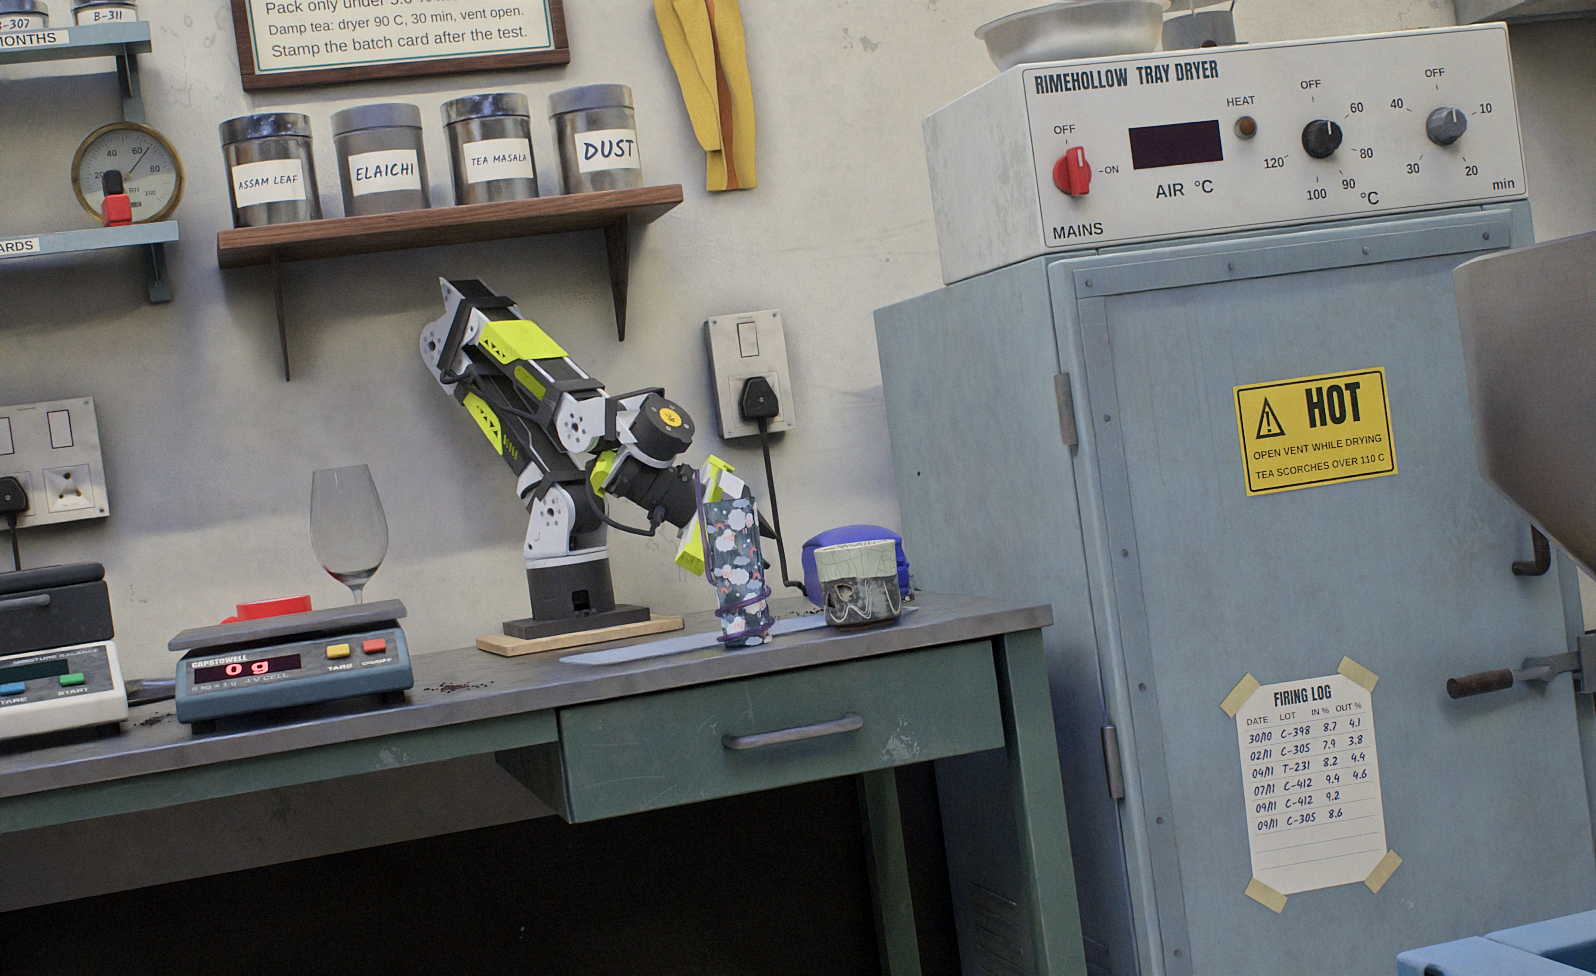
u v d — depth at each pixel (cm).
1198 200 217.7
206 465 252.0
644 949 264.9
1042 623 209.6
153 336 250.6
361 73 255.6
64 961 247.2
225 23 253.2
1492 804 221.0
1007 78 215.5
